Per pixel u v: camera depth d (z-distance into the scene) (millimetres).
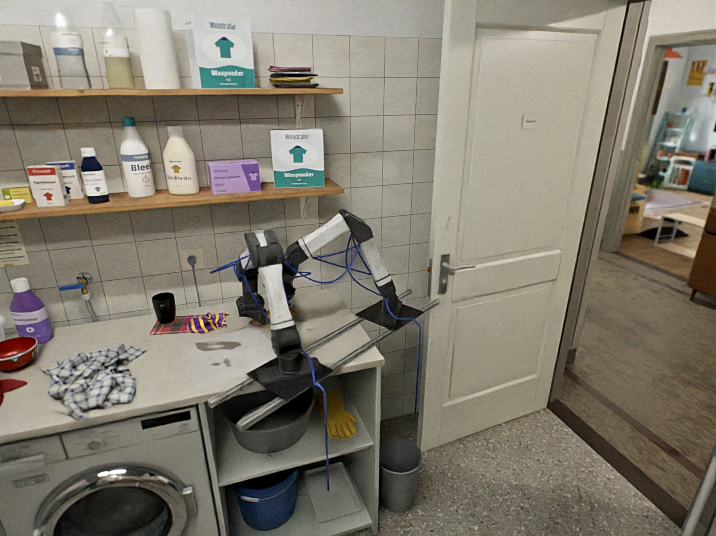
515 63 1722
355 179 1961
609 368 2996
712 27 3796
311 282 2075
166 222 1771
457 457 2284
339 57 1756
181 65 1594
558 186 2044
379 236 2103
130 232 1741
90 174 1470
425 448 2305
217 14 1573
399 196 2061
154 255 1802
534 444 2365
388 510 2001
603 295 4033
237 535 1835
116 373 1452
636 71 2351
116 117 1587
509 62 1710
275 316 1357
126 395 1310
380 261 1658
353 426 1789
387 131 1929
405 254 2186
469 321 2117
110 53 1414
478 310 2116
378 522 1946
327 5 1675
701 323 3556
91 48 1492
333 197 1959
